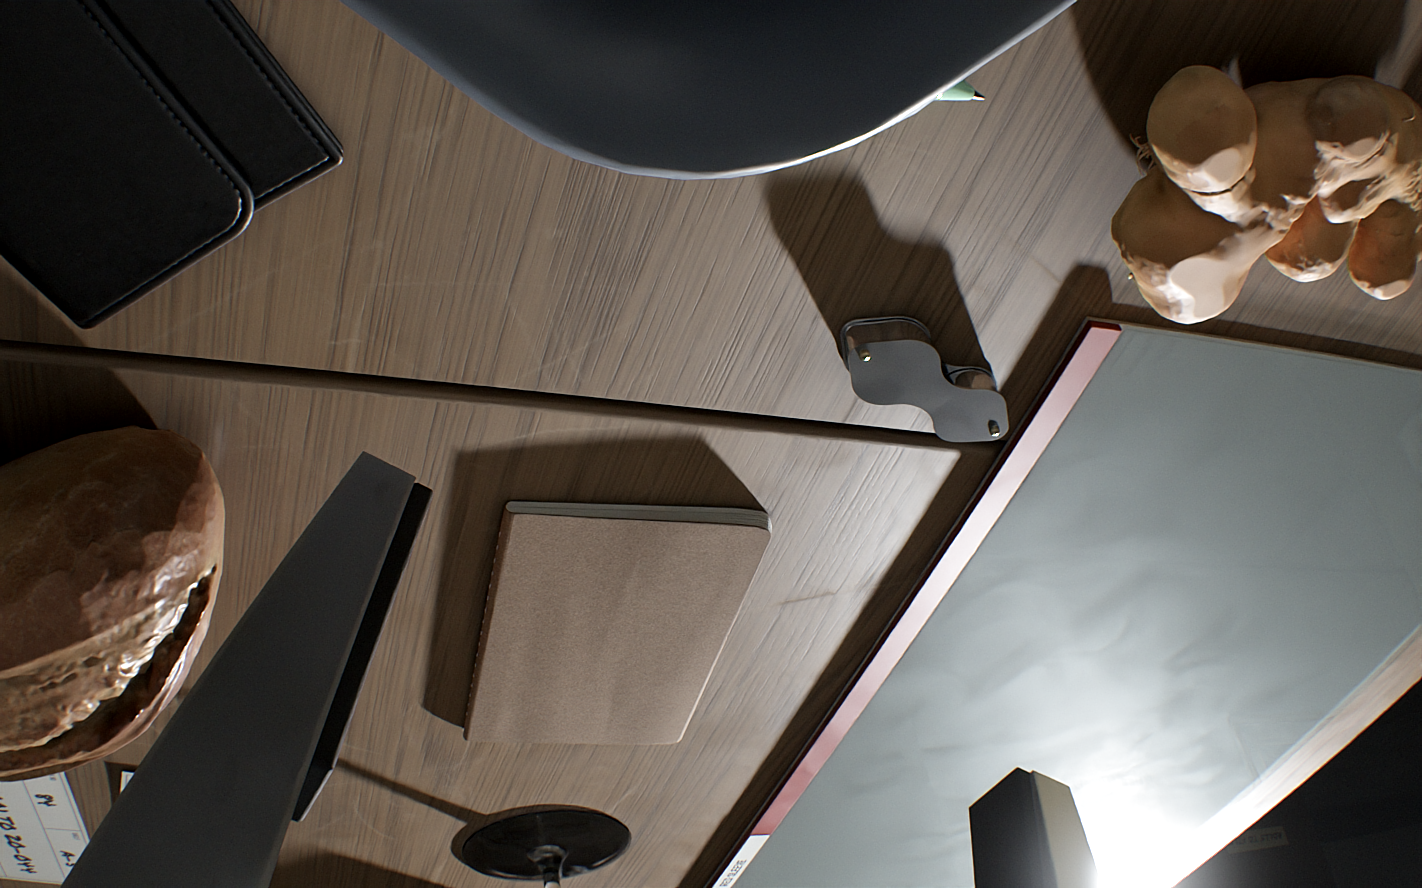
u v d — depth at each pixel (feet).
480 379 1.149
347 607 0.309
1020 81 0.994
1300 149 0.941
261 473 1.192
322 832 1.775
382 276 1.041
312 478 1.210
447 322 1.092
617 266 1.077
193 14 0.812
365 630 0.314
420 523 0.352
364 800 1.715
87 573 0.978
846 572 1.475
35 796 1.595
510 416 1.192
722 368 1.190
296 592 0.303
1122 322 1.226
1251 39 0.988
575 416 1.206
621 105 0.432
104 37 0.792
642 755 1.731
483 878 1.973
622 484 1.291
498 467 1.242
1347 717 2.149
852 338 1.160
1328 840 10.208
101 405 1.089
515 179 0.992
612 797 1.815
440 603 1.394
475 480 1.251
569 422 1.211
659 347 1.157
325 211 0.982
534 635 1.434
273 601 0.296
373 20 0.377
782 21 0.443
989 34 0.421
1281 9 0.966
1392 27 0.990
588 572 1.358
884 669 1.630
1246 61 1.005
